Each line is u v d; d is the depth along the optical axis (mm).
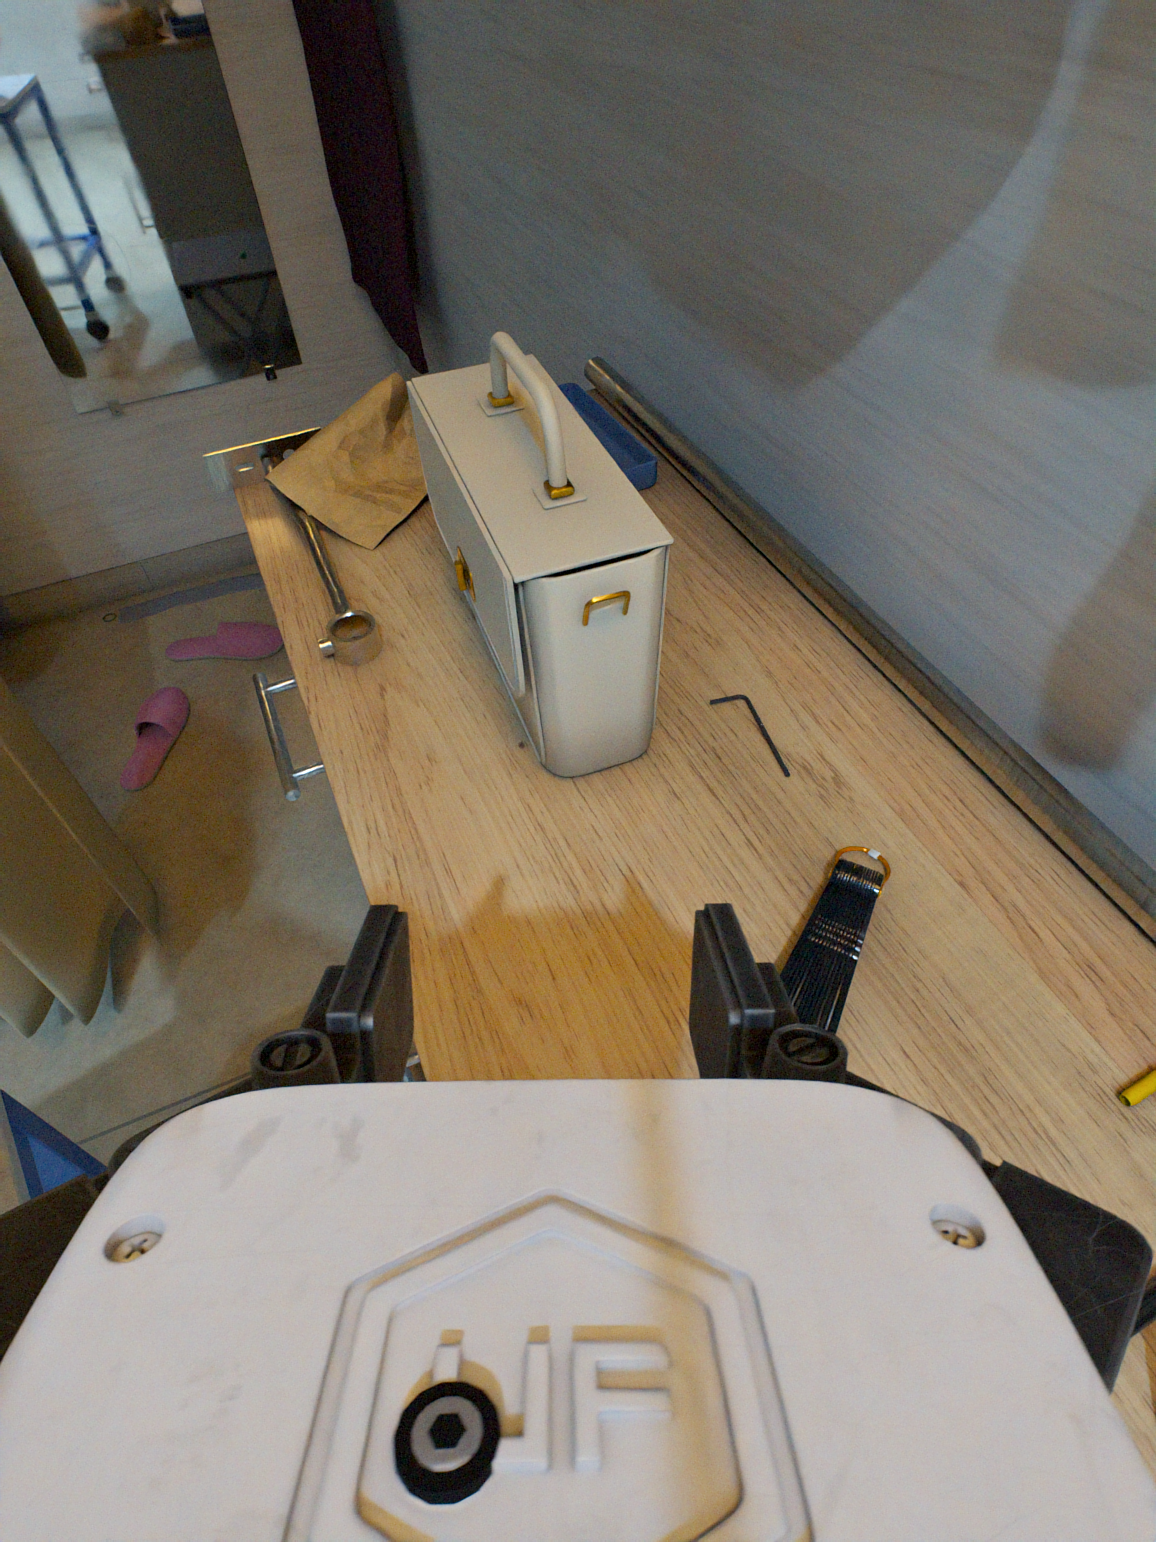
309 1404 70
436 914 486
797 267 596
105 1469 67
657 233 750
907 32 454
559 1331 77
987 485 504
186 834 1562
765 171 594
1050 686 510
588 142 810
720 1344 75
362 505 735
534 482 479
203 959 1391
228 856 1525
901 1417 70
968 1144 124
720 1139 98
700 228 688
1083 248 405
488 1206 89
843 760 546
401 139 1361
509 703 594
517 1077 422
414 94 1230
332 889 1469
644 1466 67
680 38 632
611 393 847
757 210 615
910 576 592
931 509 553
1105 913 466
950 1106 404
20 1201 536
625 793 537
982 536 520
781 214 593
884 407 562
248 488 794
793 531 707
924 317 507
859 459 602
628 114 730
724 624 638
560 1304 80
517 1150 96
